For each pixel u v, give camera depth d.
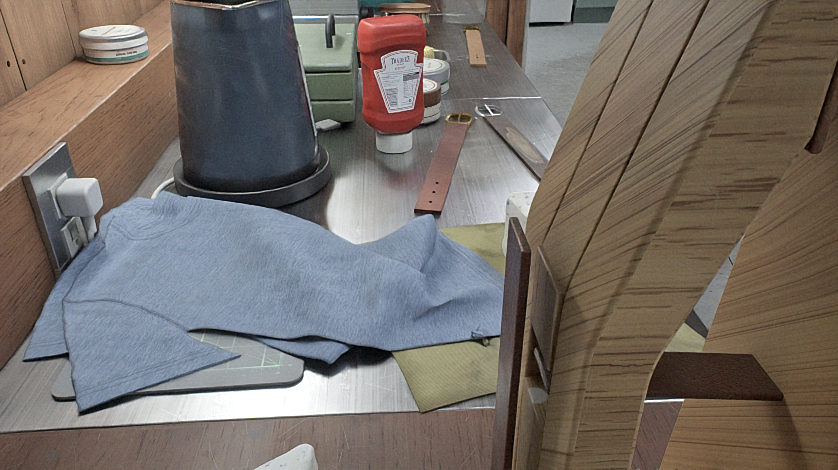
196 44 0.658
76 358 0.498
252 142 0.695
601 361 0.199
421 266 0.575
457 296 0.547
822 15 0.152
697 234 0.179
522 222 0.572
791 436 0.251
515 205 0.584
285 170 0.725
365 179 0.791
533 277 0.264
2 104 0.673
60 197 0.562
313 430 0.441
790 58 0.156
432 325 0.534
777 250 0.262
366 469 0.413
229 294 0.566
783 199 0.251
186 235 0.648
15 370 0.496
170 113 0.895
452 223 0.694
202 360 0.495
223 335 0.525
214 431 0.441
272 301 0.552
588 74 0.244
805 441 0.244
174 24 0.669
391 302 0.529
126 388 0.470
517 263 0.225
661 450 0.427
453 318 0.542
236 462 0.418
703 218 0.177
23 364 0.501
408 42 0.796
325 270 0.573
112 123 0.705
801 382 0.247
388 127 0.837
